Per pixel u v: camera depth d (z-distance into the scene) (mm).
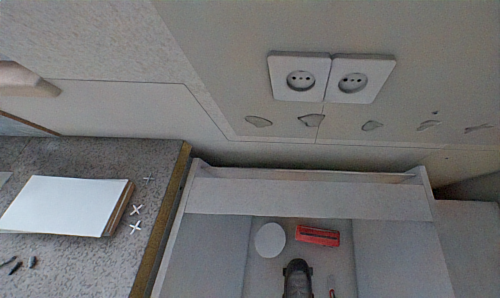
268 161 579
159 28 192
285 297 840
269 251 710
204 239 504
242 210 410
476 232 543
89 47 217
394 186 436
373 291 702
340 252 953
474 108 297
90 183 366
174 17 181
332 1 163
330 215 406
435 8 166
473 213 566
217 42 204
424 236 430
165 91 283
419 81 247
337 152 491
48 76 263
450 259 370
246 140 441
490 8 164
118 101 311
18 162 411
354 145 444
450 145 426
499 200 584
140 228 355
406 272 496
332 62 212
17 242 342
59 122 387
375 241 698
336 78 234
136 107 326
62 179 368
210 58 224
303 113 327
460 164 543
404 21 177
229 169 473
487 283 488
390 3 163
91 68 247
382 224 645
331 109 313
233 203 417
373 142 427
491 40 191
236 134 412
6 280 316
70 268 325
